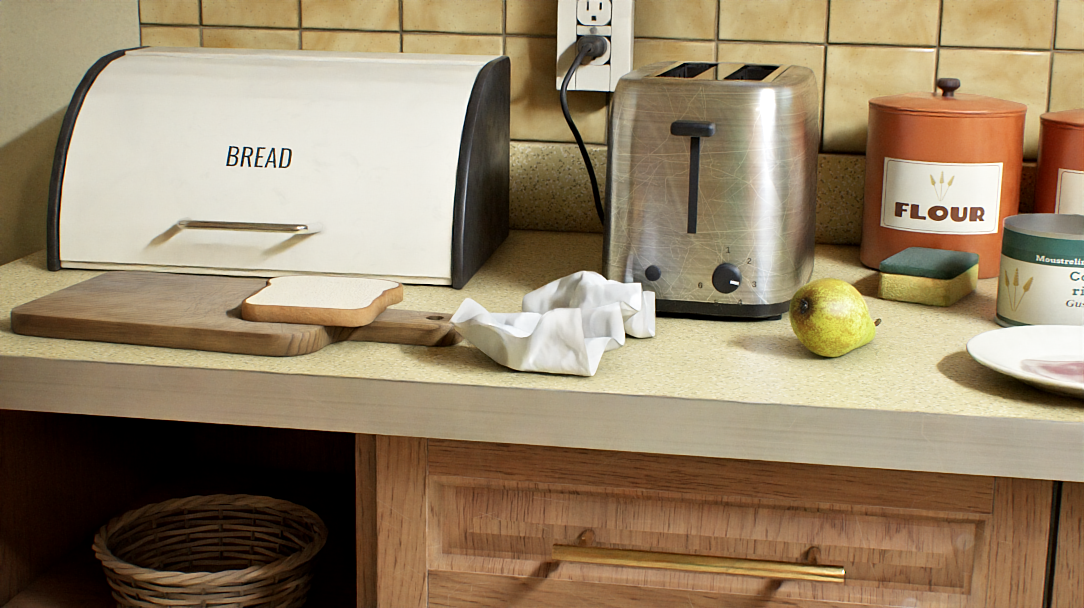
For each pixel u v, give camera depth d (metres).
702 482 1.144
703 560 1.111
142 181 1.450
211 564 1.514
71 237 1.455
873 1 1.616
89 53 1.762
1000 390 1.128
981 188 1.471
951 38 1.612
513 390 1.109
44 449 1.497
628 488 1.154
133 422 1.693
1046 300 1.279
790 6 1.630
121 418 1.663
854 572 1.145
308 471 1.802
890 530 1.135
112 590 1.410
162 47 1.652
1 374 1.170
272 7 1.718
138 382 1.154
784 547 1.145
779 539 1.145
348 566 1.535
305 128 1.454
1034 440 1.058
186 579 1.331
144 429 1.722
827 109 1.646
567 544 1.131
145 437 1.726
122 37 1.752
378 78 1.502
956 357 1.215
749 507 1.150
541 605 1.184
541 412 1.109
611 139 1.322
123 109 1.485
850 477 1.125
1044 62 1.602
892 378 1.154
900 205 1.491
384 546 1.194
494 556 1.190
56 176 1.455
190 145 1.457
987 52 1.609
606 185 1.338
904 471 1.118
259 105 1.476
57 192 1.454
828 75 1.639
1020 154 1.499
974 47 1.612
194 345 1.193
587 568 1.178
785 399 1.096
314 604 1.447
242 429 1.807
